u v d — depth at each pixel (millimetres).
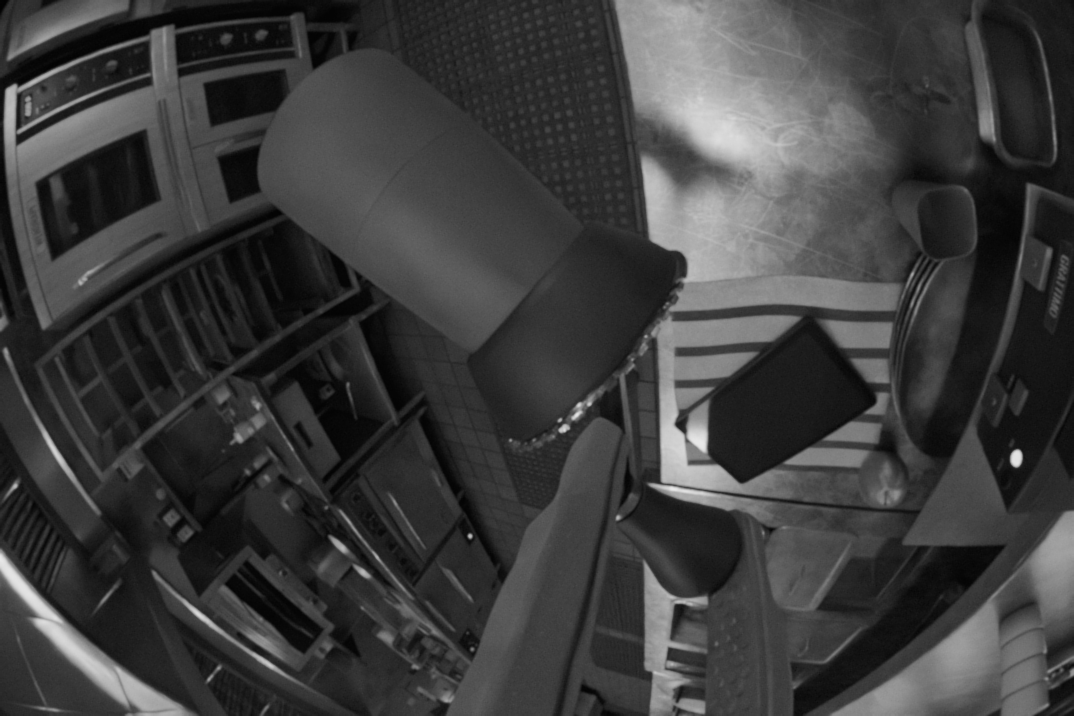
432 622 2413
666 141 375
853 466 474
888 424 420
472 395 2213
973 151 214
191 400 1155
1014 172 191
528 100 1213
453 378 2204
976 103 183
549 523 77
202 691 715
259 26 811
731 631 83
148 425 1388
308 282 1851
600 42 1005
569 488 90
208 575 1337
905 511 471
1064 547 144
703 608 947
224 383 1563
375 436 2051
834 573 593
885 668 408
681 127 359
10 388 543
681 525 99
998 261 225
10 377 546
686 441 582
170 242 774
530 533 84
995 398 175
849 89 258
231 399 1723
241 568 1804
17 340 593
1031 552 176
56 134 292
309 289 1880
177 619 1304
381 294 2090
